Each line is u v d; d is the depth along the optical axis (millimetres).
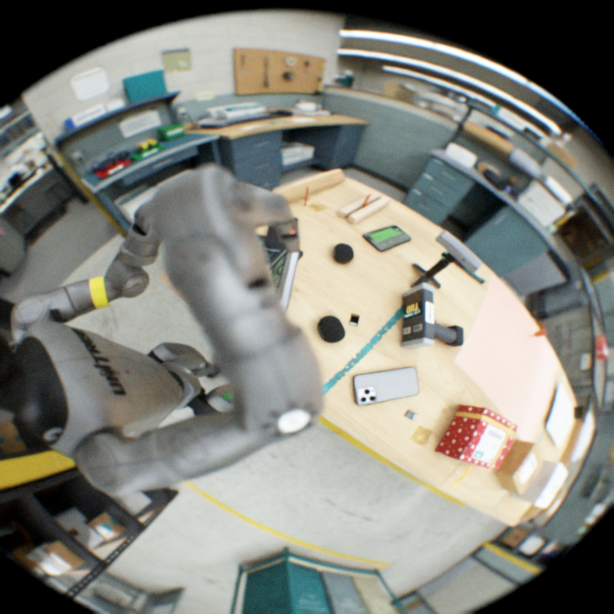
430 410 390
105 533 350
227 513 923
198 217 93
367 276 483
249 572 601
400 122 1021
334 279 476
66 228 1643
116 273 276
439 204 1351
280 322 131
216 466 139
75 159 539
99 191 693
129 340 1260
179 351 609
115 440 135
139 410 209
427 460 351
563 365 693
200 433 146
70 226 1650
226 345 125
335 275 479
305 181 505
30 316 160
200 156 1173
